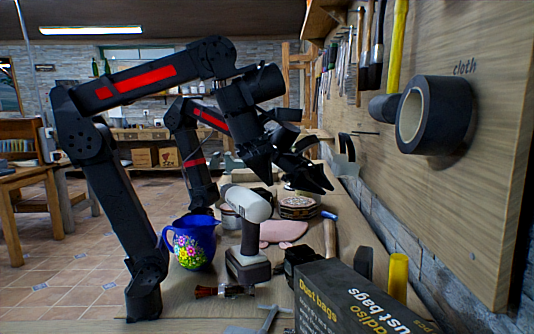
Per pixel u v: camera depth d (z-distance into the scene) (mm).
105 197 569
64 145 525
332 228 984
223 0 3389
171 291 725
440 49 523
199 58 544
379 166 855
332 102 1645
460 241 472
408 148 467
